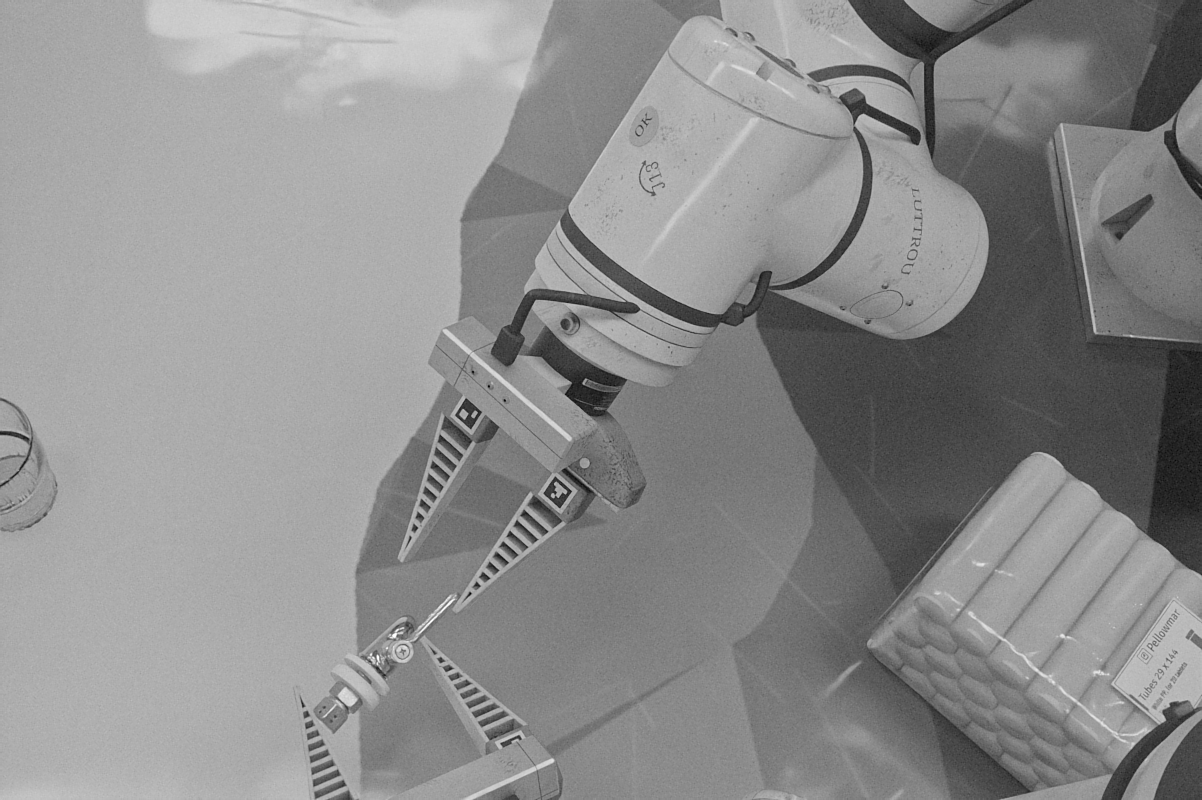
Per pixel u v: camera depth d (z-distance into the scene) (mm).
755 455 1015
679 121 603
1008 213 1148
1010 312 1100
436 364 648
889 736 923
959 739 927
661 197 611
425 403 1008
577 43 1189
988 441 1041
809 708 927
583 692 917
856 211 648
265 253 1056
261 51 1151
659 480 998
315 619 922
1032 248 1133
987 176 1165
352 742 886
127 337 1010
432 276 1061
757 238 626
